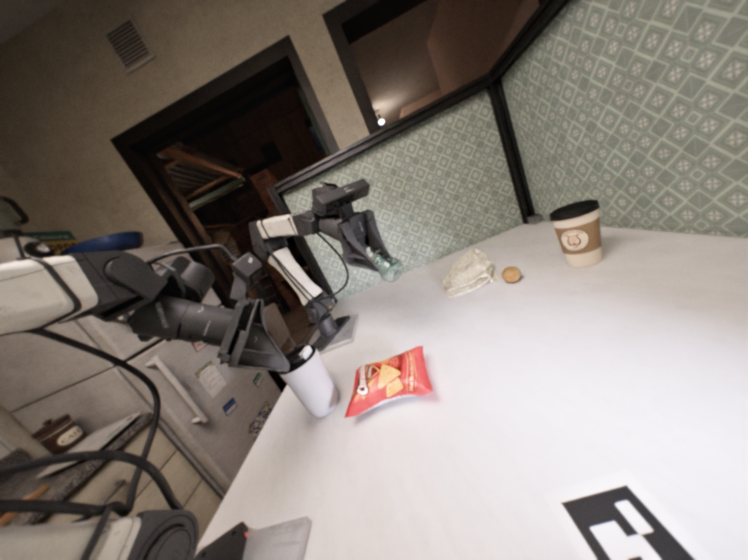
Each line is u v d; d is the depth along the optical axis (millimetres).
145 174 1255
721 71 405
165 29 1090
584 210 533
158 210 1304
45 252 894
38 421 950
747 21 364
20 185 1280
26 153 1237
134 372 313
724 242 469
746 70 382
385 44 2287
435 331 608
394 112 4084
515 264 762
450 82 2438
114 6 1070
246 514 372
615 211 686
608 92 580
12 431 972
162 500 854
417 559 246
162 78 1141
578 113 674
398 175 1066
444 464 315
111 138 1214
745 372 273
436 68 2603
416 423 389
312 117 1323
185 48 1108
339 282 1220
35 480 783
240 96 1224
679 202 533
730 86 402
